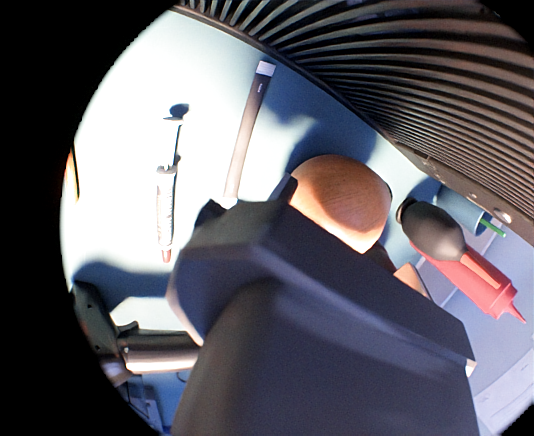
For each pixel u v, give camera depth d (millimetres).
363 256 70
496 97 50
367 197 146
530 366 224
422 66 64
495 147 77
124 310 166
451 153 131
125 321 172
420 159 200
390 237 311
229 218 58
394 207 281
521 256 297
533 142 52
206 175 157
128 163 118
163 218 141
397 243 327
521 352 248
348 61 96
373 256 230
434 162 178
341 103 175
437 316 74
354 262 65
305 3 73
